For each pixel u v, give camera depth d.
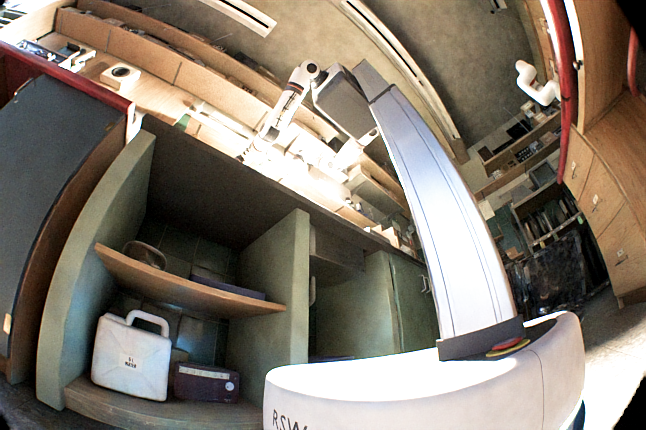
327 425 0.106
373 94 0.615
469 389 0.077
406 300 1.074
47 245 0.224
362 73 0.751
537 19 0.368
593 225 0.374
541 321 0.160
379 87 0.608
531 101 1.983
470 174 2.892
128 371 0.314
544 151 1.691
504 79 1.884
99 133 0.368
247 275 0.987
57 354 0.135
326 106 0.792
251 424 0.363
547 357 0.060
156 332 0.691
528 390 0.052
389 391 0.108
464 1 1.209
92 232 0.317
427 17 1.535
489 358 0.115
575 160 0.419
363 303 1.106
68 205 0.302
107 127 0.391
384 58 2.070
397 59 1.841
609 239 0.243
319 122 2.119
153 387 0.339
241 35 1.837
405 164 0.396
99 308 0.416
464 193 0.272
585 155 0.328
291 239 0.787
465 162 3.011
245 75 1.670
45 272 0.215
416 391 0.097
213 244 1.118
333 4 1.470
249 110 1.684
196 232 1.035
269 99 1.777
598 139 0.235
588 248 0.814
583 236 0.999
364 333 1.008
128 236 0.663
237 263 1.167
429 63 2.023
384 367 0.253
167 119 1.206
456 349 0.187
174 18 1.476
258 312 0.687
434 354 0.282
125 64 0.983
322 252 0.932
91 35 0.713
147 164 0.589
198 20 1.582
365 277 1.176
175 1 1.296
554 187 1.419
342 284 1.292
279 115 0.830
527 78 0.603
